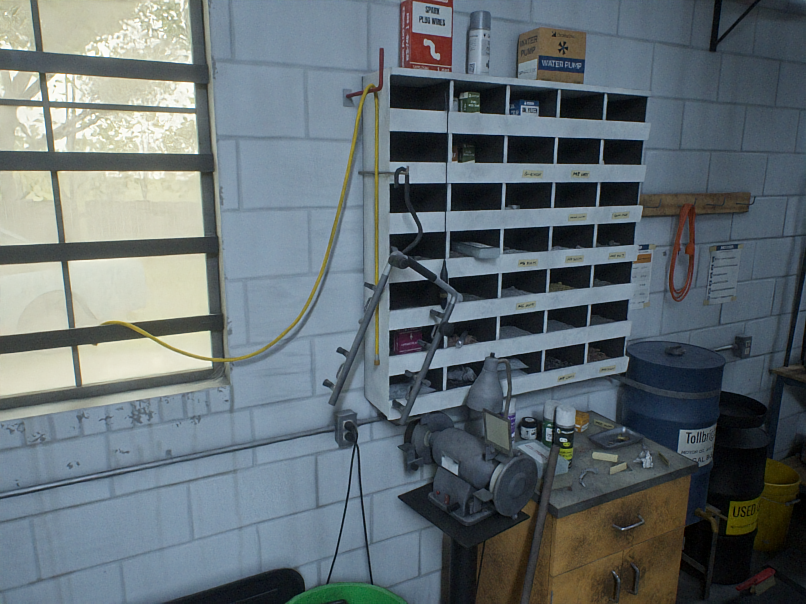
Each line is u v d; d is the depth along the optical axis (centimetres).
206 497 181.1
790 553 279.8
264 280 176.2
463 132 174.5
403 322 177.5
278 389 185.0
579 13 209.4
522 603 181.9
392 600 188.1
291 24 165.5
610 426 231.6
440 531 226.8
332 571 207.5
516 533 199.5
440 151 179.6
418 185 193.0
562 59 191.1
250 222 170.9
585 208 201.3
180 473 175.9
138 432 168.0
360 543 210.7
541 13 202.2
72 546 165.8
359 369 196.8
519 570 199.9
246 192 168.8
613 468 198.2
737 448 247.6
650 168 240.3
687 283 253.2
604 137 199.8
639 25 223.0
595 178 201.4
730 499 253.0
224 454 181.0
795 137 280.0
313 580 204.7
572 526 184.0
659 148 240.6
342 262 186.5
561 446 198.7
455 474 180.6
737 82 254.1
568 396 244.3
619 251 213.0
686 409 223.6
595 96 201.9
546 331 212.4
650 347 245.8
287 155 172.1
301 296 182.5
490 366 174.3
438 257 186.5
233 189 166.9
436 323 183.3
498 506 165.9
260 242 173.4
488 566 217.4
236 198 167.8
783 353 311.2
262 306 177.5
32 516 159.9
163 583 180.2
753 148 267.4
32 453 156.6
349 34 173.5
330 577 207.6
